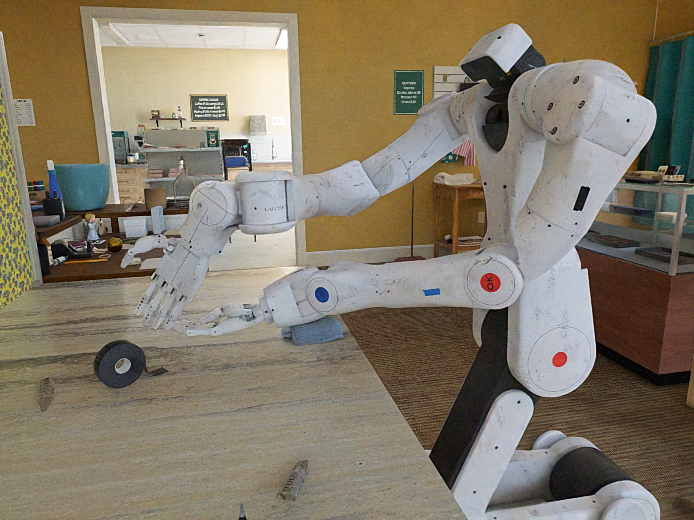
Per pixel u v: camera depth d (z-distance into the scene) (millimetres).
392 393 2332
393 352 2790
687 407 2163
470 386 1000
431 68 4608
